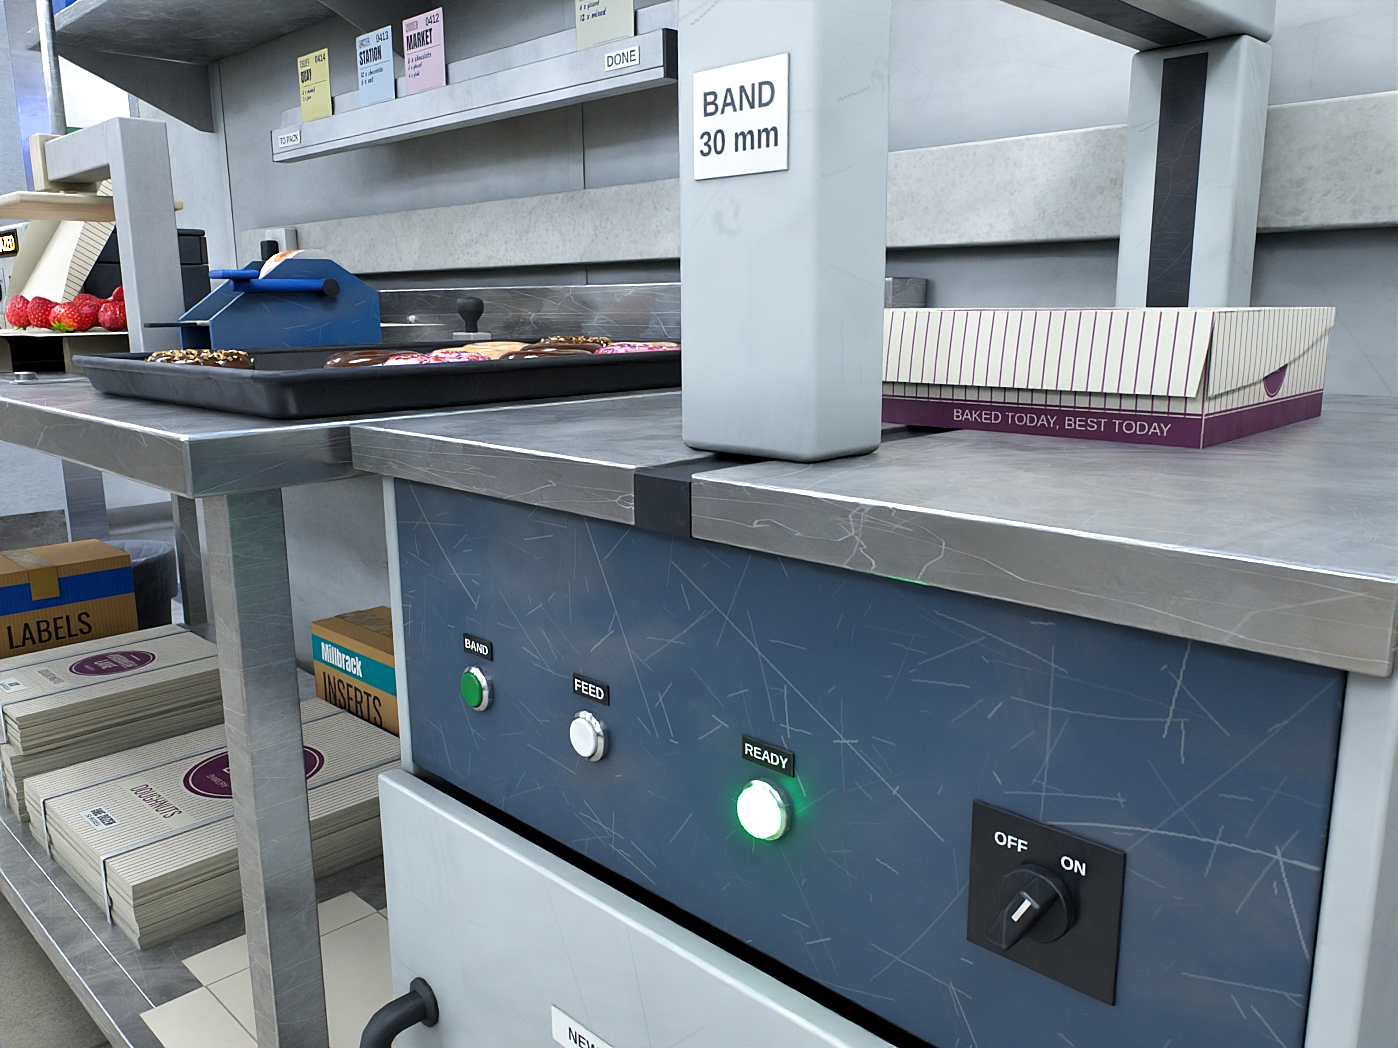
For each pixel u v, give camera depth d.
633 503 0.525
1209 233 0.853
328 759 1.592
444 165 1.807
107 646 1.880
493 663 0.671
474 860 0.683
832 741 0.484
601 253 1.503
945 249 1.171
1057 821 0.410
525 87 1.398
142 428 0.706
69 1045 1.470
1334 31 0.889
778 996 0.514
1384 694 0.326
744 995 0.521
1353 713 0.332
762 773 0.518
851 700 0.472
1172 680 0.371
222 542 0.728
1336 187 0.870
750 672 0.514
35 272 1.798
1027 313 0.611
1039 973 0.425
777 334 0.517
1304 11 0.902
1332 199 0.873
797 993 0.516
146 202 1.157
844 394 0.525
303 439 0.711
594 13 1.311
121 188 1.146
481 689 0.673
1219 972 0.374
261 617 0.744
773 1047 0.511
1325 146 0.871
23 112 3.420
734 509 0.477
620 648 0.580
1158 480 0.464
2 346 1.228
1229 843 0.365
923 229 1.141
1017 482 0.462
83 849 1.370
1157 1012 0.393
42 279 1.747
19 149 3.385
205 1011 1.159
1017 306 1.122
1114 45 1.014
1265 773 0.353
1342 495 0.425
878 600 0.454
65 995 1.577
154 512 4.857
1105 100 1.028
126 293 1.182
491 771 0.691
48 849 1.482
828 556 0.444
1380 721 0.327
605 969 0.599
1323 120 0.870
